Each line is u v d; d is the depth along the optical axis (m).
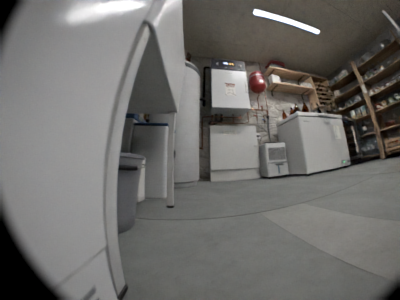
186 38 2.123
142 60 0.372
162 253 0.246
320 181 1.049
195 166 1.480
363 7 1.244
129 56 0.221
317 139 1.694
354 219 0.287
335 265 0.148
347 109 2.413
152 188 0.813
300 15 1.672
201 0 1.510
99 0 0.068
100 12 0.074
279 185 1.172
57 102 0.053
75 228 0.054
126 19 0.117
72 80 0.064
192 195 0.954
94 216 0.077
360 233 0.210
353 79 2.357
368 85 1.932
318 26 1.807
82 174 0.073
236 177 1.877
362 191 0.505
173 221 0.456
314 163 1.577
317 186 0.878
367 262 0.116
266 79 2.689
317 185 0.912
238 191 1.064
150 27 0.271
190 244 0.300
